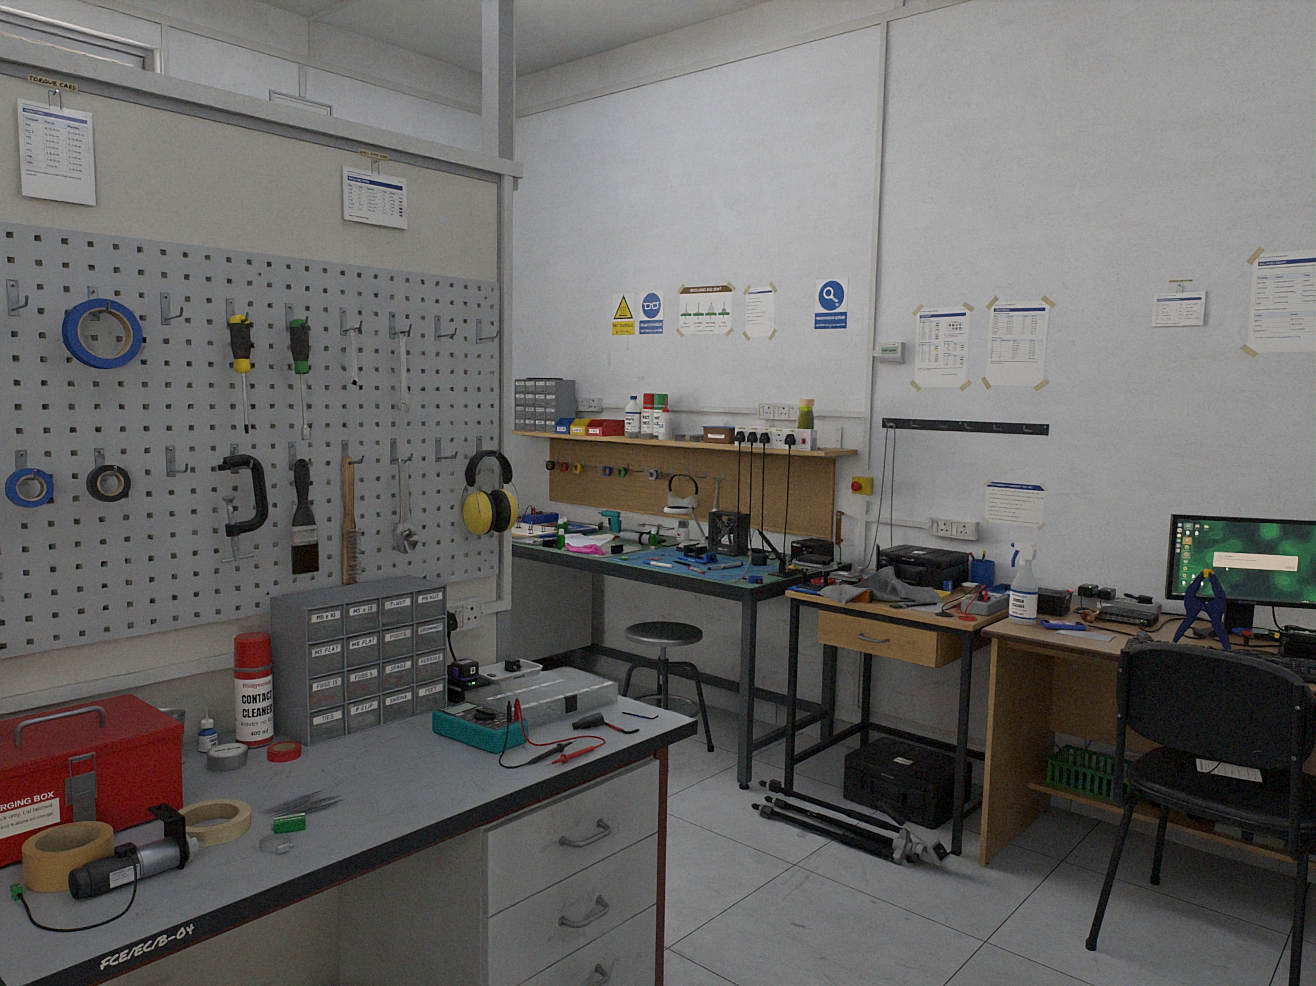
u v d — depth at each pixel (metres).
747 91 4.052
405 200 2.014
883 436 3.740
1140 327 3.108
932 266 3.562
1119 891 2.812
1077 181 3.206
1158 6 3.013
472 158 2.122
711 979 2.355
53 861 1.239
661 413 4.306
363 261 1.963
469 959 1.646
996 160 3.379
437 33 4.390
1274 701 2.185
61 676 1.605
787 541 4.068
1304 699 2.125
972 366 3.486
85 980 1.101
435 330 2.085
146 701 1.712
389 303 1.996
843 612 3.220
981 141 3.410
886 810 2.993
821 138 3.834
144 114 1.630
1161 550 3.111
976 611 3.032
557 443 4.950
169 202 1.672
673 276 4.385
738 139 4.098
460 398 2.153
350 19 4.241
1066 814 3.323
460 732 1.784
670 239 4.383
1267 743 2.210
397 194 1.999
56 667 1.599
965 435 3.521
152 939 1.154
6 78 1.478
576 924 1.724
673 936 2.537
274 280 1.806
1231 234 2.923
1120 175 3.118
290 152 1.828
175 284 1.672
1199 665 2.287
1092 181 3.175
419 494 2.091
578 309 4.805
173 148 1.669
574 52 4.605
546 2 4.011
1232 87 2.896
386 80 4.529
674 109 4.317
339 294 1.909
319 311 1.880
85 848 1.263
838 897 2.748
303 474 1.837
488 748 1.740
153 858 1.276
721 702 4.349
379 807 1.510
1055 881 2.863
